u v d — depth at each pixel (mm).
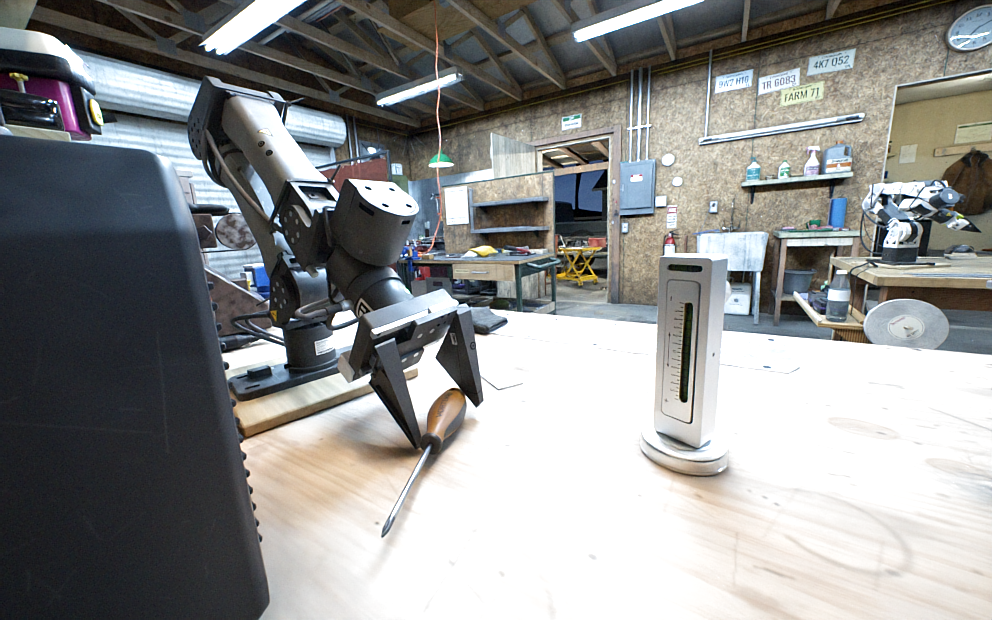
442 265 2413
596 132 4445
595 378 459
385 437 353
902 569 198
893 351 493
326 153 4874
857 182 3338
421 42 3299
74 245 124
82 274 125
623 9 2856
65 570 125
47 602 122
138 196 139
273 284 446
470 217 2796
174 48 3282
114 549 135
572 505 255
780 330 3302
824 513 237
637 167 4192
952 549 208
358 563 219
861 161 3299
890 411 350
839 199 3313
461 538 233
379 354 300
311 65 3719
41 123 447
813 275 3622
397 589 202
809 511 239
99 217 129
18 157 118
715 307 267
